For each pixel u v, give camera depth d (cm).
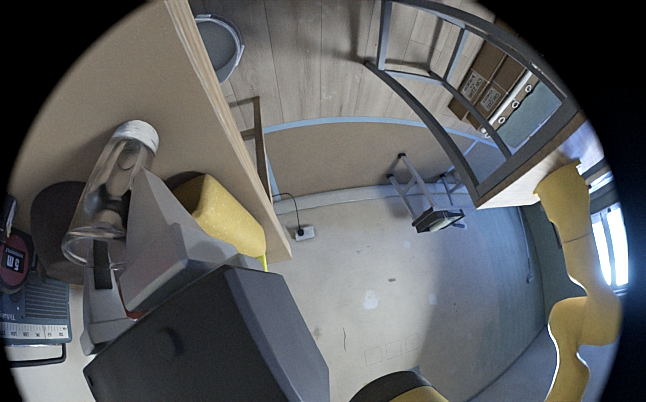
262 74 41.3
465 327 127.1
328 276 137.3
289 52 33.0
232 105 52.6
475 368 119.1
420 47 24.1
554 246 95.3
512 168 14.7
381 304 133.1
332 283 136.4
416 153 103.8
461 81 34.4
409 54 29.9
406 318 130.8
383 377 13.6
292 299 5.9
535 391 50.7
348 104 63.6
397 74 36.2
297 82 48.6
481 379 116.0
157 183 5.0
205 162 10.0
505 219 144.9
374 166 119.2
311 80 48.4
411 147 97.4
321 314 132.9
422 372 122.6
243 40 23.2
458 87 39.2
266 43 27.0
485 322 126.6
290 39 26.9
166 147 7.2
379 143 94.2
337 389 123.0
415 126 76.9
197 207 9.9
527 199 22.4
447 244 140.0
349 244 140.9
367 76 46.3
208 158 9.8
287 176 116.5
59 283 10.1
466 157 101.6
